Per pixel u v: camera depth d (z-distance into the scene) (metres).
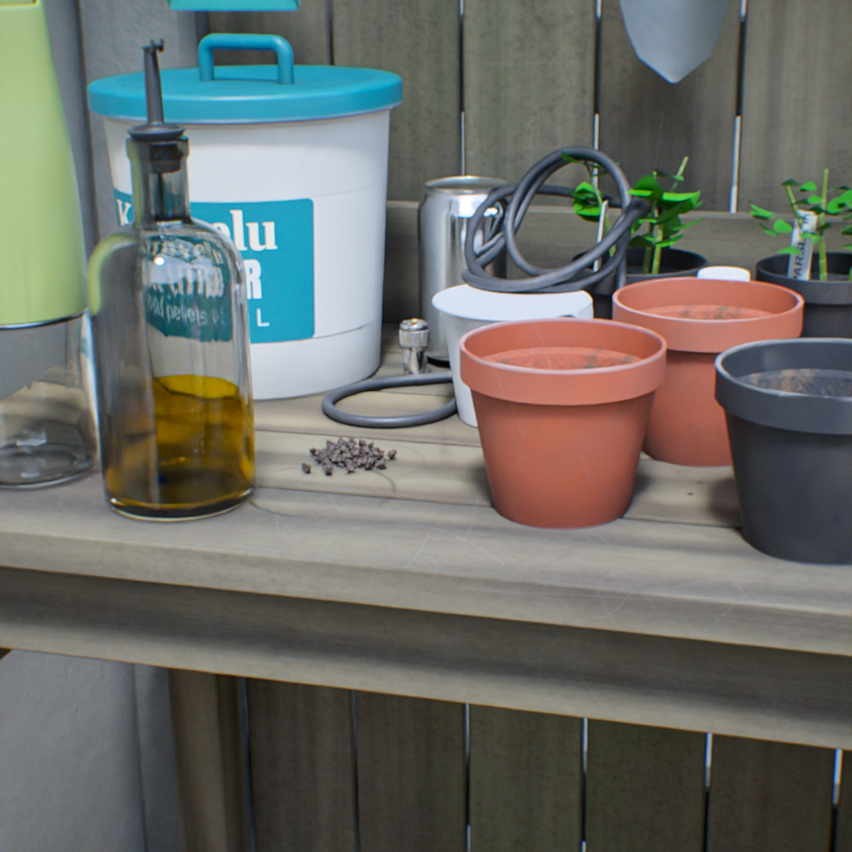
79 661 1.303
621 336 0.829
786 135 1.117
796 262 0.992
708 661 0.749
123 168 0.983
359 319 1.019
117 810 1.393
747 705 0.750
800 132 1.113
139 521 0.808
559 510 0.781
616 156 1.152
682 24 1.034
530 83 1.153
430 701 1.337
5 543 0.803
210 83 1.016
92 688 1.329
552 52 1.142
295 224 0.964
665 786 1.299
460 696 0.792
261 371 0.993
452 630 0.782
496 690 0.785
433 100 1.178
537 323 0.840
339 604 0.795
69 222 0.826
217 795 1.319
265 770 1.407
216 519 0.809
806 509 0.726
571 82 1.145
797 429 0.705
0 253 0.806
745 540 0.771
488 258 1.025
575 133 1.155
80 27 1.216
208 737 1.303
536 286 0.947
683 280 0.924
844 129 1.105
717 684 0.751
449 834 1.372
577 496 0.777
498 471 0.790
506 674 0.781
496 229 1.036
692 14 1.030
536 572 0.737
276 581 0.766
